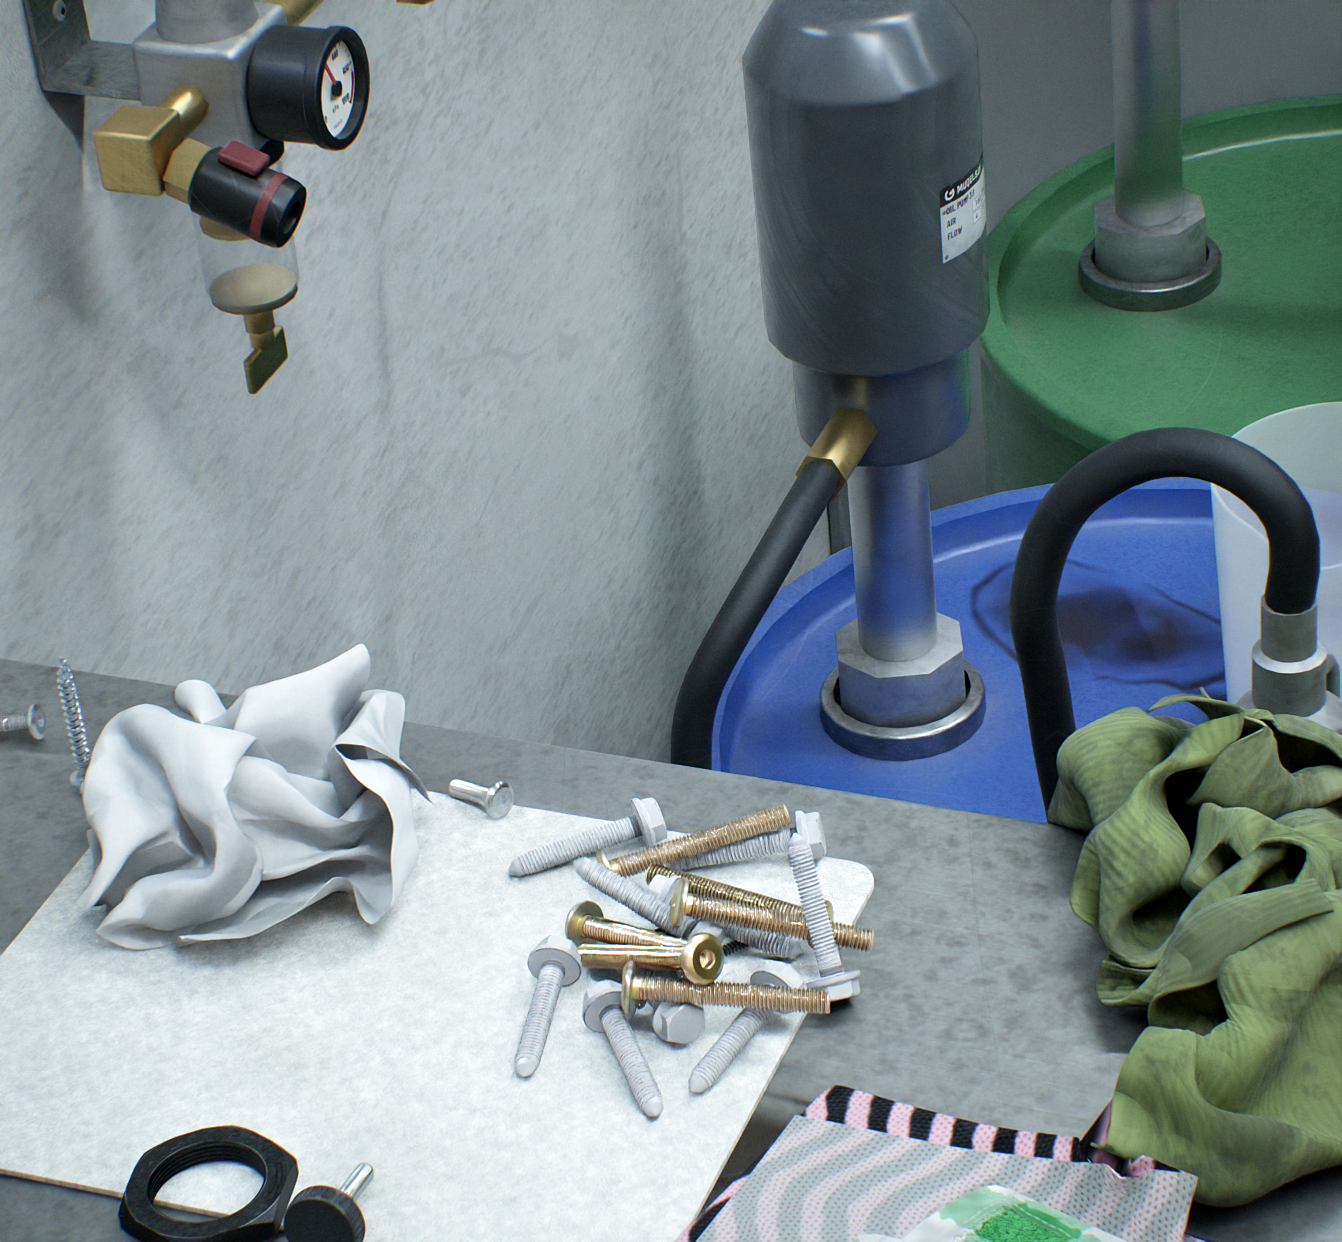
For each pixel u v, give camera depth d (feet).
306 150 5.490
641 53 6.600
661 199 6.775
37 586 4.956
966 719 5.503
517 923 4.122
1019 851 4.165
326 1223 3.696
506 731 6.448
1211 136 6.908
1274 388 6.240
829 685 5.591
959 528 5.914
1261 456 4.041
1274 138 6.932
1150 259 6.454
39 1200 3.842
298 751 4.261
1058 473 6.230
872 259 5.014
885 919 4.089
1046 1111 3.820
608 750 6.895
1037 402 6.184
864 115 4.901
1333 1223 3.660
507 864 4.208
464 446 6.133
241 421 5.415
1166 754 4.059
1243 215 6.720
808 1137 3.797
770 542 4.966
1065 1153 3.676
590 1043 3.949
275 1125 3.888
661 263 6.816
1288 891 3.684
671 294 6.881
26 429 4.880
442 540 6.102
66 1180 3.849
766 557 4.952
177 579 5.302
